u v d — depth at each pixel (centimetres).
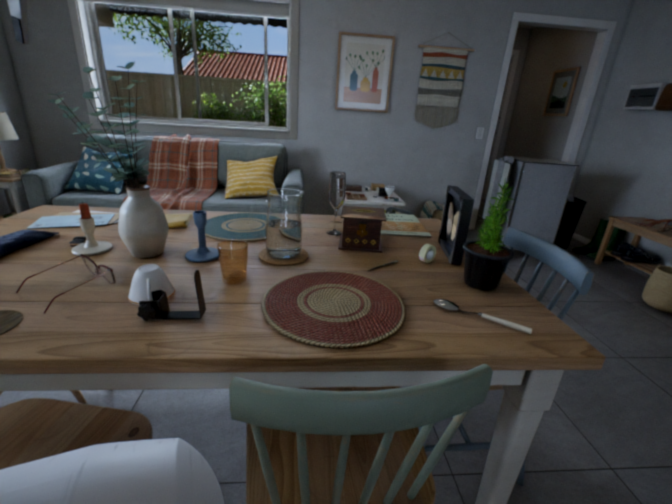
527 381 70.6
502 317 75.6
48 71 304.9
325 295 79.2
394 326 68.9
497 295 85.1
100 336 61.6
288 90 333.0
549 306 104.1
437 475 118.3
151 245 91.5
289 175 303.0
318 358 59.7
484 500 87.2
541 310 79.5
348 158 352.4
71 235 105.8
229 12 302.7
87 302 71.6
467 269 87.8
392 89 331.9
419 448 54.0
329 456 74.5
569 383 164.5
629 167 319.5
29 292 73.9
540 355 63.8
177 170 306.9
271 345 62.0
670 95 273.8
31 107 314.0
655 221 269.7
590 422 143.3
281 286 81.9
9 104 299.0
